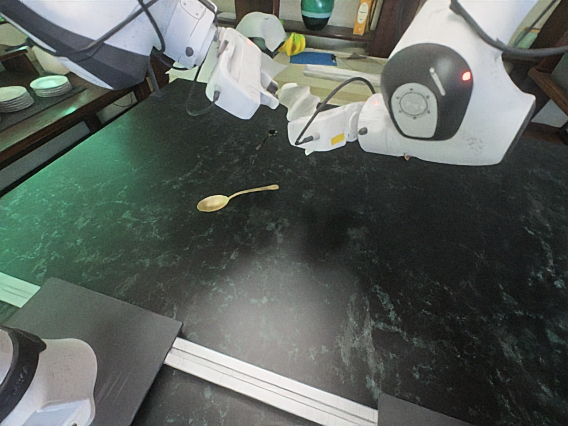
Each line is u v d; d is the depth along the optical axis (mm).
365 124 346
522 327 488
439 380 425
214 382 379
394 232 632
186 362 394
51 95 1189
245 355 438
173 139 864
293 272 547
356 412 361
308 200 695
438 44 205
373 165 810
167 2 273
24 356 279
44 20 203
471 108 233
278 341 455
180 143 850
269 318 481
